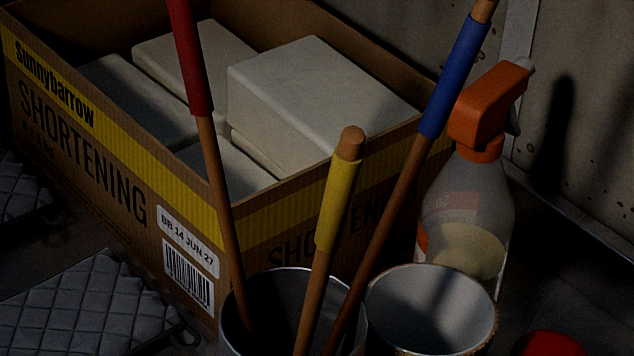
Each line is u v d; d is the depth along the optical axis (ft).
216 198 2.707
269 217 3.212
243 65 3.687
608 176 3.480
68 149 3.746
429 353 3.315
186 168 3.202
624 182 3.441
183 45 2.496
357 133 2.060
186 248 3.369
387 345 2.949
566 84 3.473
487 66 3.700
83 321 3.336
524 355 3.166
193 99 2.565
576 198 3.615
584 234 3.530
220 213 2.727
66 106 3.639
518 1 3.487
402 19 3.927
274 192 3.171
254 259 3.263
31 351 3.242
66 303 3.386
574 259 3.603
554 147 3.607
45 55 3.627
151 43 4.152
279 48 3.769
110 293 3.424
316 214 3.342
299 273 2.959
